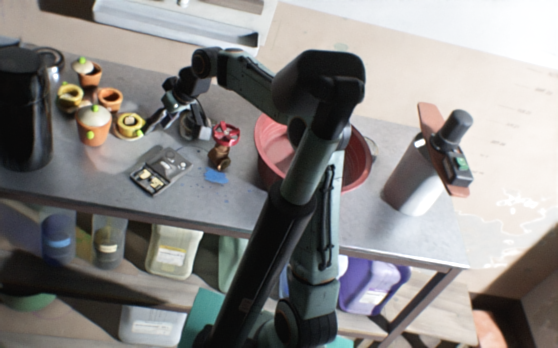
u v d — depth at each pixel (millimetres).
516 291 2206
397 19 1307
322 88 468
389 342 1543
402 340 2097
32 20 1328
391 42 1355
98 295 1383
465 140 1595
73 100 1223
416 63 1399
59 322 1710
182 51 1386
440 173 1149
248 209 1194
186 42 1260
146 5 1272
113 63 1395
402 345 2083
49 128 1068
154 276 1445
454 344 1929
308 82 476
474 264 2066
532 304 2179
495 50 1366
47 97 1009
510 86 1448
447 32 1331
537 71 1410
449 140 1171
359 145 1289
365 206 1290
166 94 940
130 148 1222
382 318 1540
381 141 1464
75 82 1315
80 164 1158
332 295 758
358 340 1980
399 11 1291
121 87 1345
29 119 1002
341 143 691
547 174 1695
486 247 1984
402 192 1270
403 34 1337
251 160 1294
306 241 729
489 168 1680
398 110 1516
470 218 1861
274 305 1480
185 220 1139
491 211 1834
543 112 1511
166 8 1280
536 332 2128
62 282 1369
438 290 1332
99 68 1307
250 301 681
